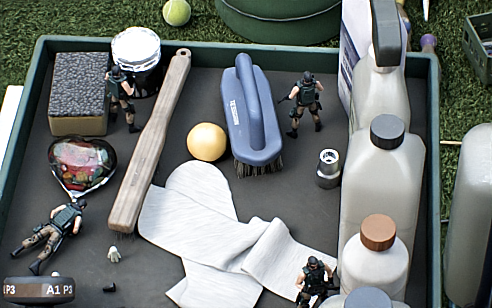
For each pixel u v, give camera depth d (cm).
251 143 152.0
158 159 153.0
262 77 160.1
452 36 298.3
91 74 160.5
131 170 150.5
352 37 149.6
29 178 155.2
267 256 144.5
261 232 146.5
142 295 143.5
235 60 157.9
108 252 147.5
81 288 144.3
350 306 117.9
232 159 156.5
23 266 146.5
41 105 163.2
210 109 162.1
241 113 156.1
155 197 152.0
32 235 149.4
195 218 149.9
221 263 143.8
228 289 142.1
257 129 150.5
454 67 291.7
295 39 292.9
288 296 142.7
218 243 147.3
